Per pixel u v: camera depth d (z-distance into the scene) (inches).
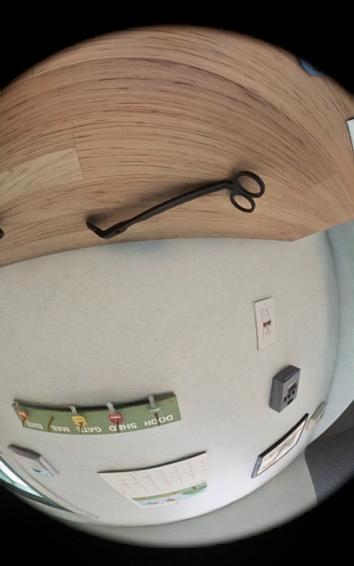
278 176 3.81
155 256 10.12
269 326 12.20
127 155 2.81
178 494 7.30
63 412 6.52
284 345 13.09
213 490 8.80
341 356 18.27
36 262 7.72
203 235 9.88
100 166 2.92
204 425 9.83
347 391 13.75
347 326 17.87
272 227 9.24
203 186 4.44
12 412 5.01
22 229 4.02
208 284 11.01
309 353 14.90
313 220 7.61
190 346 10.19
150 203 5.32
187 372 9.94
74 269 8.54
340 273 19.54
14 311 6.85
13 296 6.92
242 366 11.29
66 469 5.05
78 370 7.91
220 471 9.61
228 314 11.27
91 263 8.90
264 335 11.94
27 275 7.43
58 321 7.91
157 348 9.56
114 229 5.11
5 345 6.20
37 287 7.64
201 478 8.55
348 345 16.96
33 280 7.57
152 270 9.97
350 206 4.48
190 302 10.49
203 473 8.73
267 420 12.00
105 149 2.42
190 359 10.10
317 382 16.14
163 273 10.16
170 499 6.78
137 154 2.85
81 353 8.13
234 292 11.61
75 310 8.34
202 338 10.49
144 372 9.14
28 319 7.20
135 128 2.04
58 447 5.78
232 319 11.34
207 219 7.47
